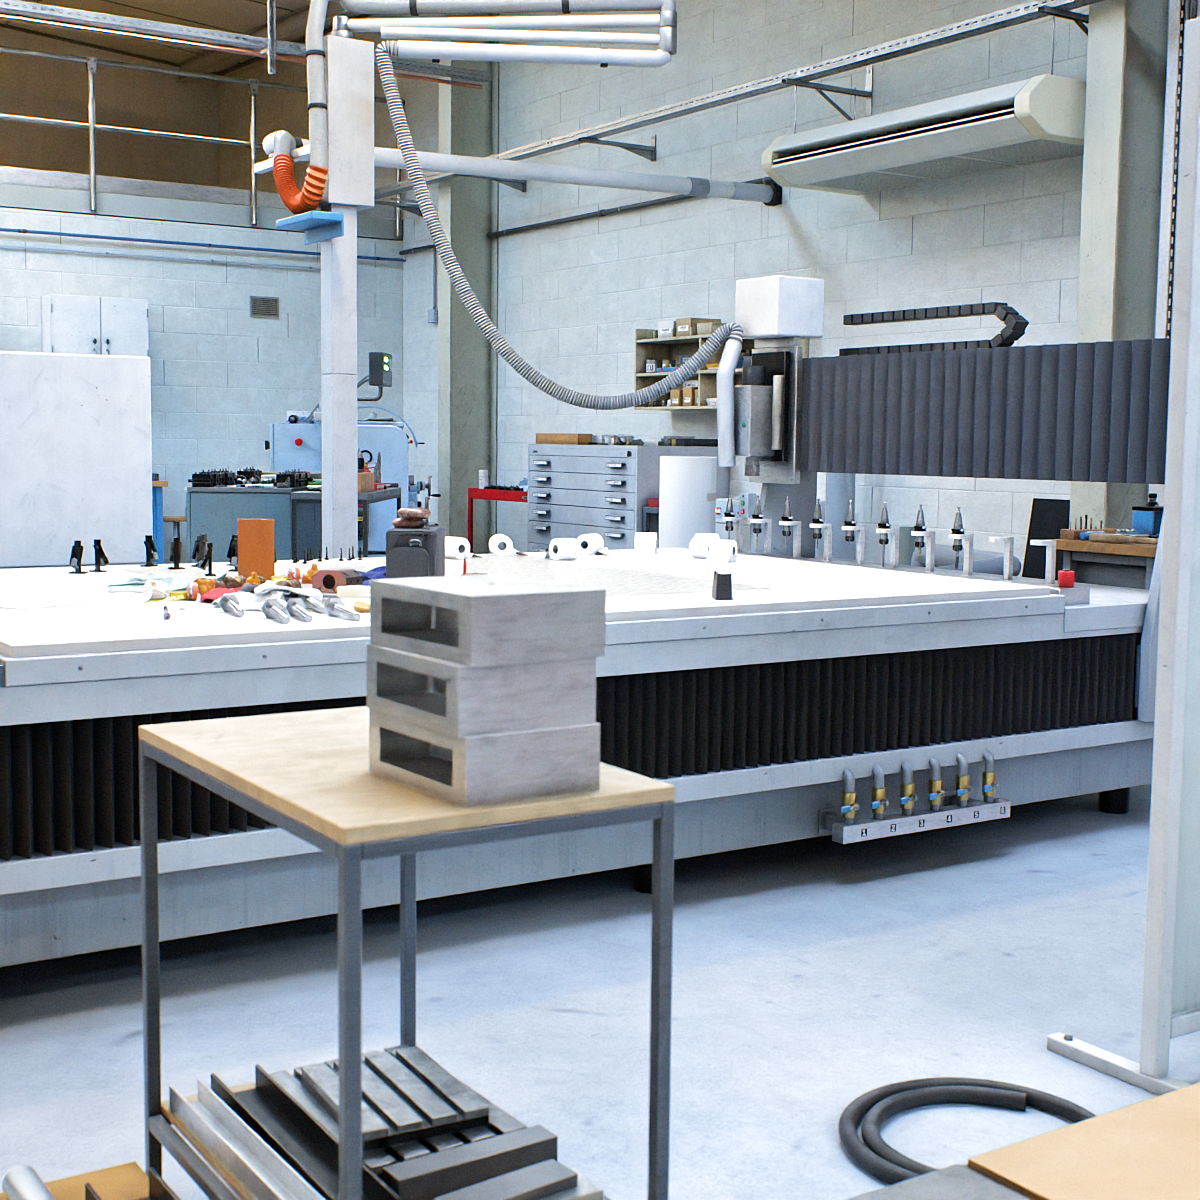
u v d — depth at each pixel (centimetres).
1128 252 702.7
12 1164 275.4
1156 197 709.5
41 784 338.6
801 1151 284.1
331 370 701.8
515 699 202.6
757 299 666.7
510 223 1185.7
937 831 520.0
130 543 566.8
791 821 462.7
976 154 746.5
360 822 191.3
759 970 381.1
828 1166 278.3
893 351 640.5
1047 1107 301.2
